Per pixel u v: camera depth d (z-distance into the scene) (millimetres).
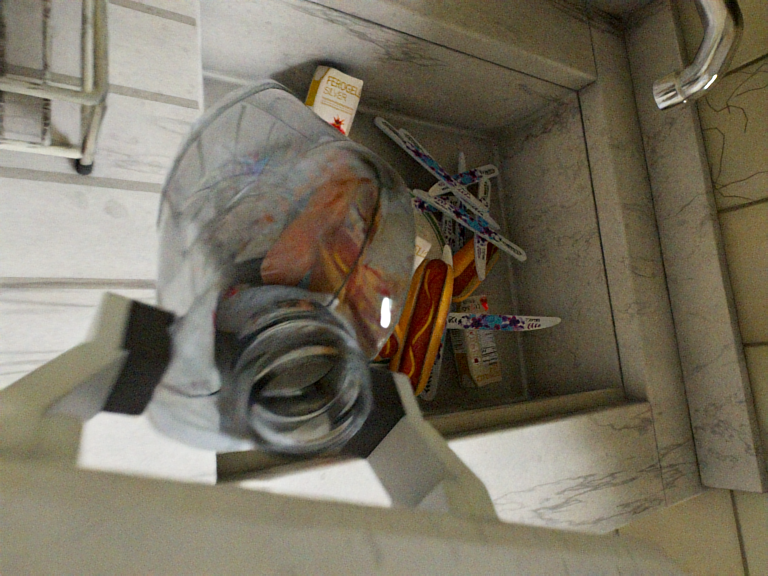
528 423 468
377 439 131
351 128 626
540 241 689
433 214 672
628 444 530
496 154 755
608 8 651
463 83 604
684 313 604
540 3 585
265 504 78
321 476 349
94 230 302
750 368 566
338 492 353
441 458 120
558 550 105
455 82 600
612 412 525
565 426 484
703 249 588
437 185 636
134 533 64
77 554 59
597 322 618
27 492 62
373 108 644
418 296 565
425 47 528
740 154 578
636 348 578
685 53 623
